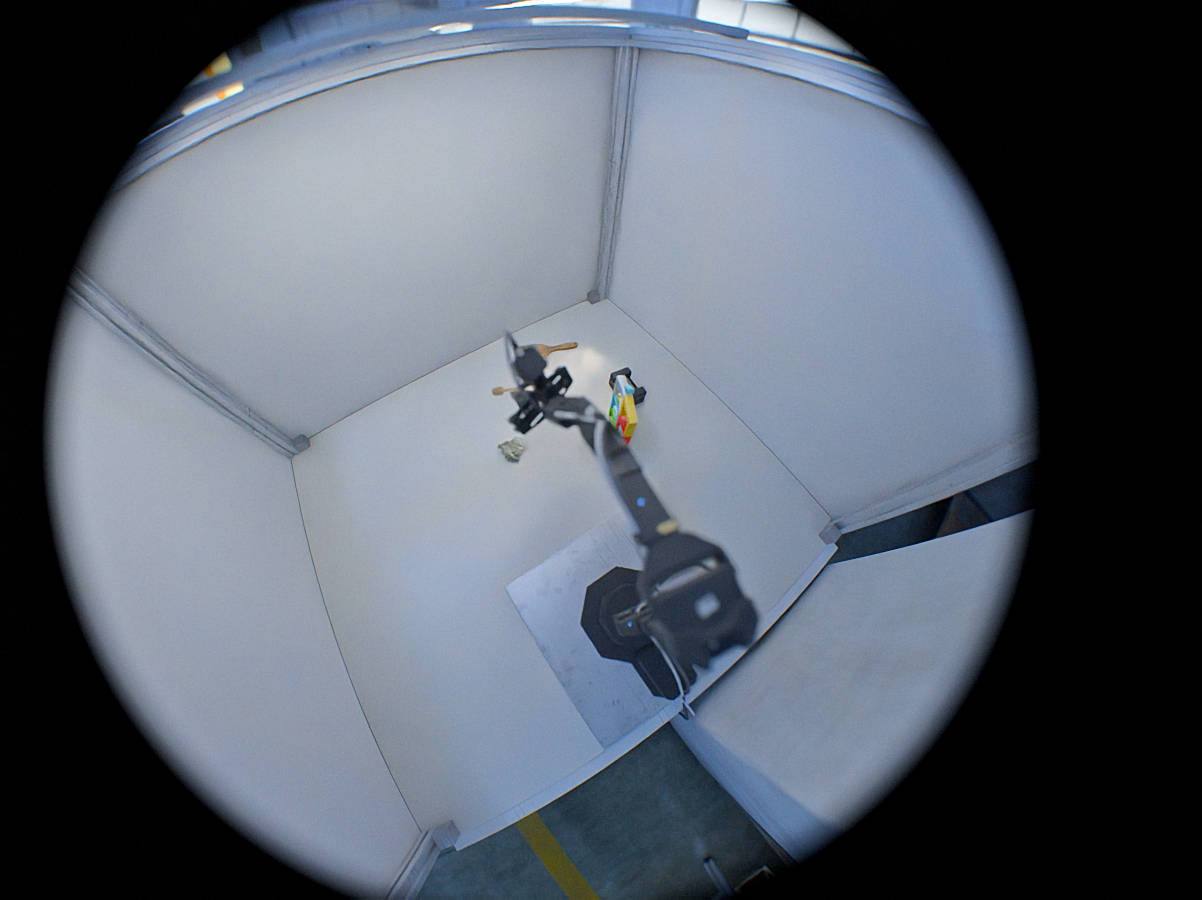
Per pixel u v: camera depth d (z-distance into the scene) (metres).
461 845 0.446
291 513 0.768
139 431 0.397
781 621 0.638
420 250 0.711
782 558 0.704
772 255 0.576
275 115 0.360
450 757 0.537
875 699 0.277
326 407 0.896
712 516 0.770
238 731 0.311
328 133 0.428
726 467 0.833
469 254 0.792
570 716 0.575
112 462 0.326
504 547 0.760
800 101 0.361
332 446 0.919
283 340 0.672
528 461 0.869
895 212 0.343
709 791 0.908
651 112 0.600
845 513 0.685
